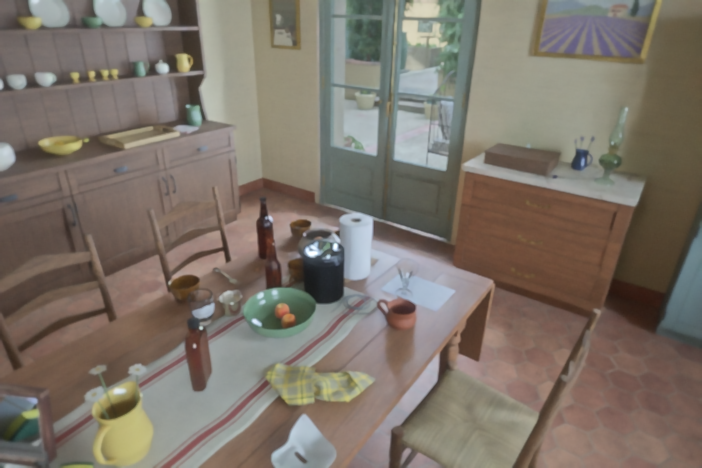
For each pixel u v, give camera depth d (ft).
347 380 4.308
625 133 9.152
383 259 6.473
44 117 9.912
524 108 10.103
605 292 8.978
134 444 3.415
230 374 4.385
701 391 7.703
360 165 13.435
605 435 6.859
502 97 10.294
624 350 8.608
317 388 4.159
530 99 9.966
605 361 8.324
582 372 8.057
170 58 11.911
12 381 4.254
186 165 11.318
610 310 9.765
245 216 13.792
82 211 9.539
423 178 12.352
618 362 8.307
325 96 13.246
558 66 9.429
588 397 7.534
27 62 9.390
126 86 11.176
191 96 12.630
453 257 11.739
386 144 12.606
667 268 9.557
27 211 8.693
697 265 8.076
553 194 8.839
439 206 12.366
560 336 8.945
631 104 8.924
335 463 3.550
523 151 9.616
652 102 8.717
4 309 8.830
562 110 9.673
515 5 9.499
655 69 8.516
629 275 10.041
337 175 14.049
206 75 12.055
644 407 7.364
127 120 11.426
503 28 9.785
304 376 4.235
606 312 9.697
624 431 6.932
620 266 10.084
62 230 9.342
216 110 13.603
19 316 5.381
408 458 5.655
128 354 4.614
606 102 9.156
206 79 13.033
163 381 4.286
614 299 10.146
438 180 12.060
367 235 5.737
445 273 6.165
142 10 10.995
